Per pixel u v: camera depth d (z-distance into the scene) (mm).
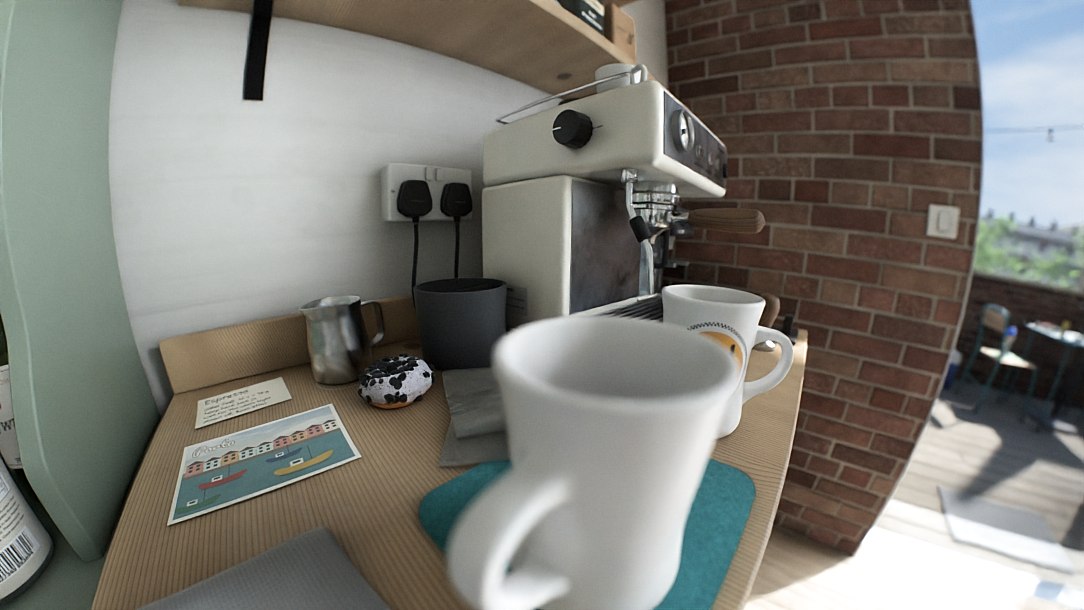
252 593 90
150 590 75
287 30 282
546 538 102
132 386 200
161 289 252
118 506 125
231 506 145
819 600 659
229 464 180
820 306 830
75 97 101
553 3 347
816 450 876
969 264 499
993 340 1607
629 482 83
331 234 404
